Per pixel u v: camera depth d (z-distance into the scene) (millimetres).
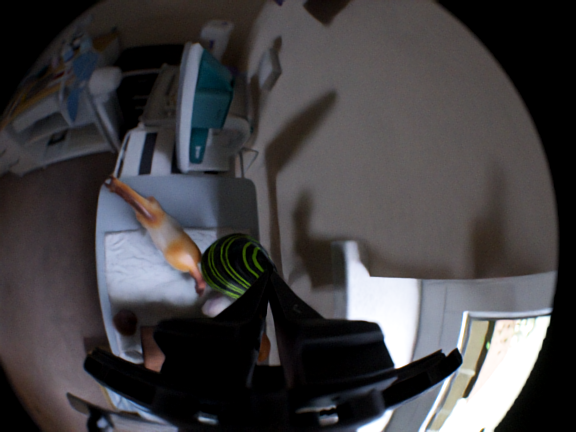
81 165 830
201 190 372
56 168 705
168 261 230
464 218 96
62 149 662
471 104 51
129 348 273
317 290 314
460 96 59
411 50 79
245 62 683
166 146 360
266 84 410
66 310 708
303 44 259
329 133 258
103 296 267
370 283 210
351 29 136
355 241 204
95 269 871
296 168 358
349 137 221
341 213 256
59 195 739
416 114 119
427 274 136
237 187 405
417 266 148
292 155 368
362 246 208
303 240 351
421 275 143
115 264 286
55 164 694
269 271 115
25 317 422
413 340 275
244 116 516
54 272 693
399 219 169
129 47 451
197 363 51
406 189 156
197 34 566
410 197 152
